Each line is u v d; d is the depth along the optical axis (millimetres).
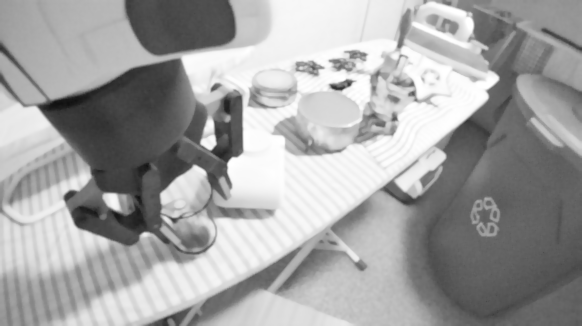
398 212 1434
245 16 77
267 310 389
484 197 886
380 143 432
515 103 732
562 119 633
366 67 630
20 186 312
